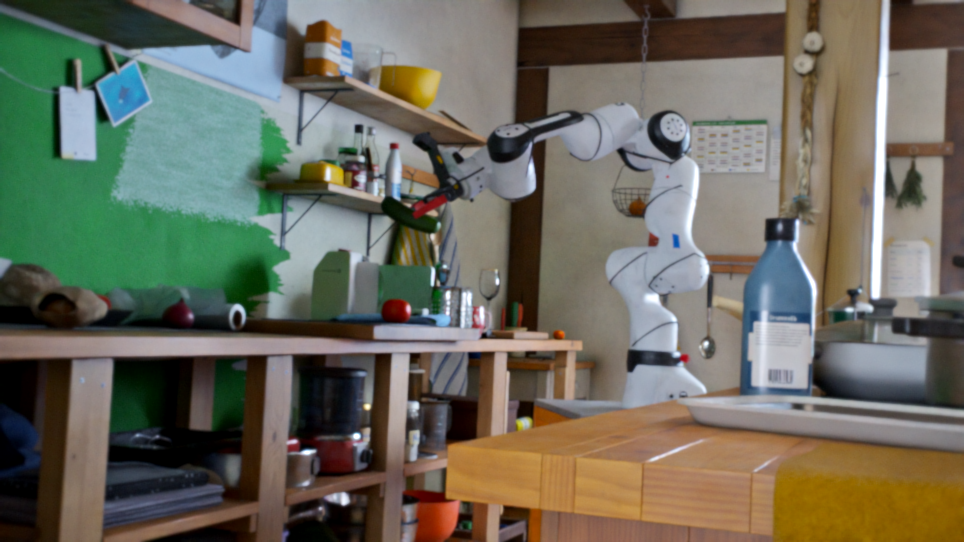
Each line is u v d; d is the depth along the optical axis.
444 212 4.228
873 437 1.038
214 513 1.980
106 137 2.600
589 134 2.715
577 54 4.891
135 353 1.749
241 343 2.008
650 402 2.670
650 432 1.043
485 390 3.194
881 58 2.310
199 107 2.914
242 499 2.123
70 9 2.316
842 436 1.058
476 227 4.628
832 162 2.321
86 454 1.685
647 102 4.765
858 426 1.043
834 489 0.739
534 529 2.879
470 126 4.542
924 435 1.006
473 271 4.611
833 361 1.703
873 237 2.285
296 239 3.360
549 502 0.826
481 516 3.176
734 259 4.574
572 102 4.888
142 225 2.722
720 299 1.617
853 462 0.861
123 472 1.941
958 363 1.437
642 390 2.687
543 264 4.893
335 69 3.302
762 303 1.375
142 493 1.907
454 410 3.381
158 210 2.775
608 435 0.994
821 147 2.330
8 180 2.336
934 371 1.479
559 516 0.948
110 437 2.574
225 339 1.964
